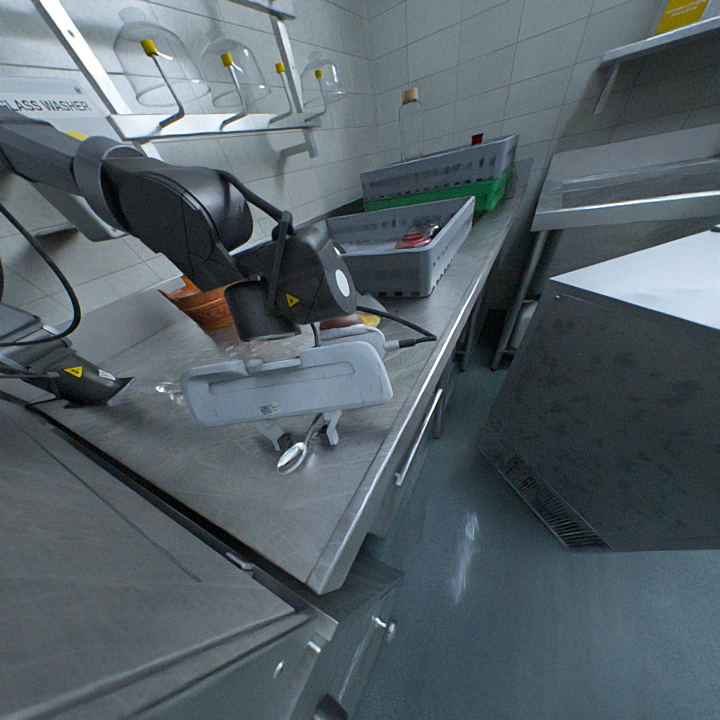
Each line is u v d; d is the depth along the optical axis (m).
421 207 0.715
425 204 0.706
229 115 0.505
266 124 0.574
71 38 0.338
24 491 0.134
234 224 0.165
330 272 0.172
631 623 0.632
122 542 0.129
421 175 0.841
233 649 0.091
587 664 0.598
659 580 0.678
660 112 0.849
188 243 0.155
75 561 0.098
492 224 0.749
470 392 1.296
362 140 1.076
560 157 1.006
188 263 0.167
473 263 0.552
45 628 0.066
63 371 0.358
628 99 0.852
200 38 0.537
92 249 0.484
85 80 0.425
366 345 0.206
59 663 0.059
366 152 1.121
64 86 0.260
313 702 0.164
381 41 0.954
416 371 0.320
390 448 0.237
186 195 0.135
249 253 0.165
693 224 0.667
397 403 0.286
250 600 0.132
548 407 0.562
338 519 0.204
